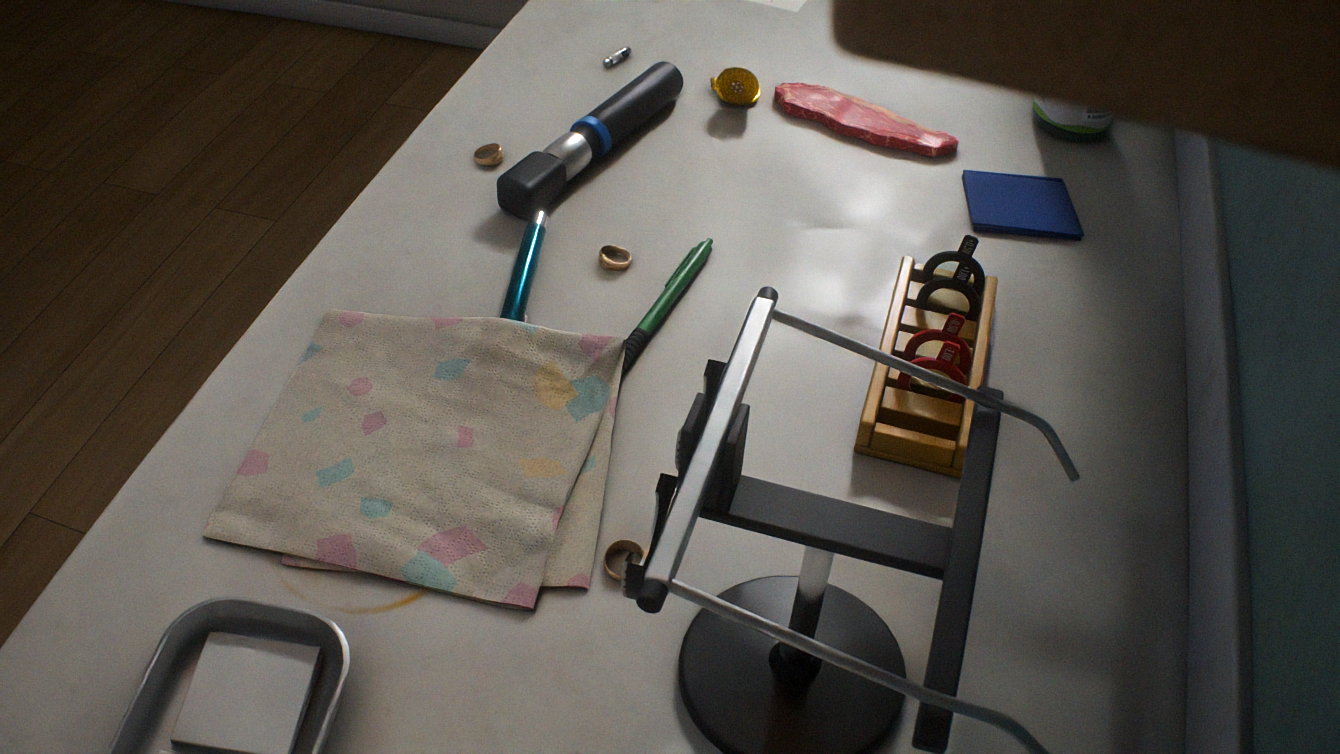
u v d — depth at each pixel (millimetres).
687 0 1010
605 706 524
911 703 529
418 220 774
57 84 2563
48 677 520
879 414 639
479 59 928
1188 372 683
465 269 739
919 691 390
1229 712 463
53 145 2381
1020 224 782
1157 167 852
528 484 609
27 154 2357
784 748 502
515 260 747
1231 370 605
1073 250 774
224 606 532
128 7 2835
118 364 1911
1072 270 758
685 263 735
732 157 837
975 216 786
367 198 791
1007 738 516
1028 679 538
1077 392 677
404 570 569
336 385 657
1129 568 585
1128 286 749
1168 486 626
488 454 624
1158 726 520
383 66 2616
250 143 2386
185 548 578
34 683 517
